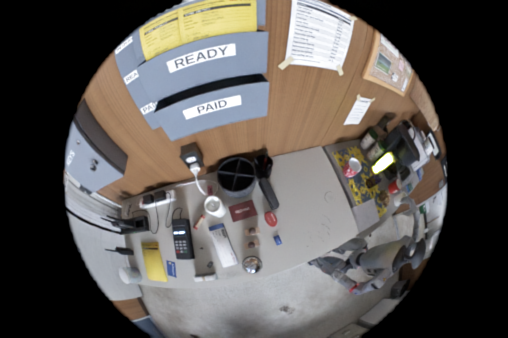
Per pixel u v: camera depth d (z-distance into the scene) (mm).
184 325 853
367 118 635
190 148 481
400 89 359
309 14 133
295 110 494
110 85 144
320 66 316
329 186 693
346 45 220
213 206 572
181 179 693
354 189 694
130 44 79
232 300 1128
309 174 720
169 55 151
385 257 382
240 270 535
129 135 330
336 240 580
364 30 117
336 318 895
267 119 506
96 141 205
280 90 395
